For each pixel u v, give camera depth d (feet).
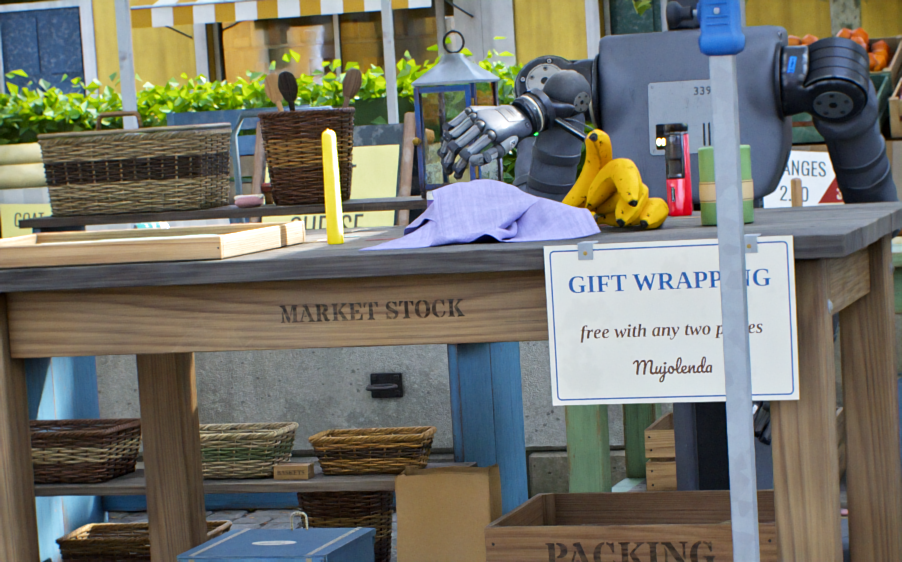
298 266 10.676
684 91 13.624
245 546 12.510
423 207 18.194
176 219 18.713
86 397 19.704
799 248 10.101
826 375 10.265
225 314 10.998
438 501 12.318
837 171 14.054
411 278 10.753
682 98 13.626
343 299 10.846
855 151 13.847
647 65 13.703
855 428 12.162
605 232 11.179
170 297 11.058
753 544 9.482
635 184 11.013
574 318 10.376
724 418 14.396
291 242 11.608
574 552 11.600
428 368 21.283
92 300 11.158
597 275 10.328
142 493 17.366
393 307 10.790
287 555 12.194
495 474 12.465
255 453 17.264
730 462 9.467
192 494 13.193
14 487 11.306
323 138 11.527
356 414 21.504
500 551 11.696
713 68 9.306
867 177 14.001
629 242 10.296
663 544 11.483
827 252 10.073
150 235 11.961
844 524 14.124
